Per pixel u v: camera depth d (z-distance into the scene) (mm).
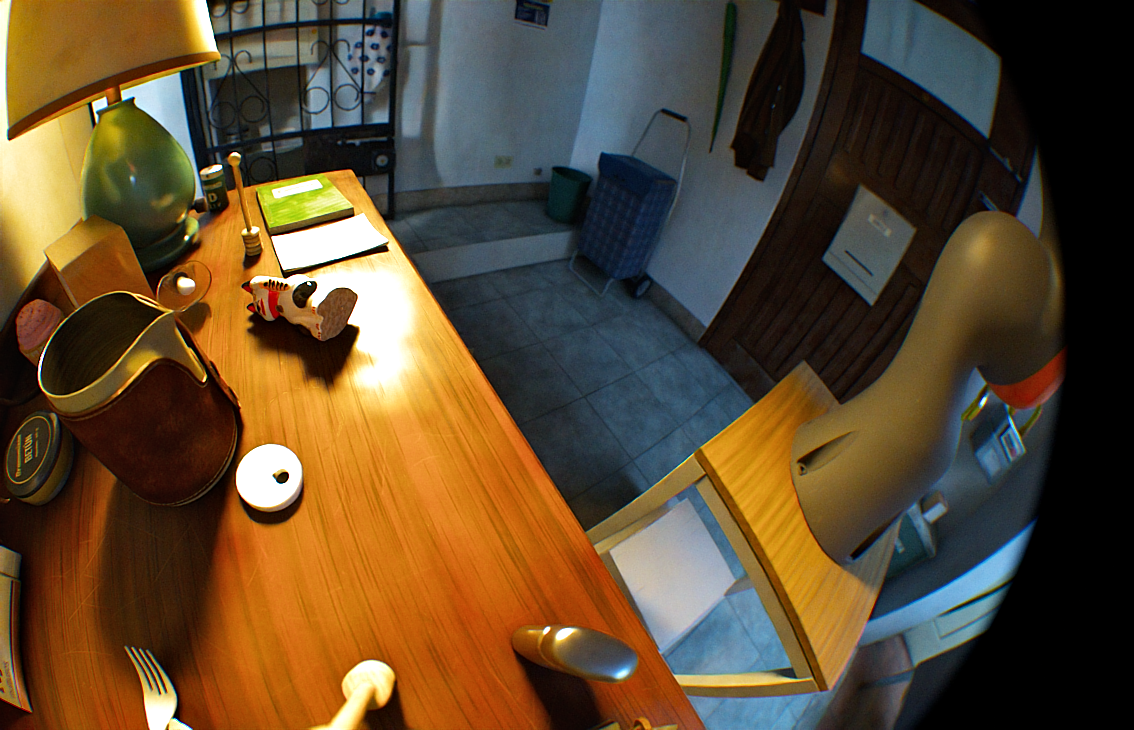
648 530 633
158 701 63
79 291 159
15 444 117
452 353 259
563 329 1484
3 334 158
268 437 195
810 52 531
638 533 629
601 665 74
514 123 1675
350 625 124
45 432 134
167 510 147
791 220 897
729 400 1227
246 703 82
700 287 1403
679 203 1394
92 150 206
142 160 240
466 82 1428
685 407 1198
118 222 244
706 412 1180
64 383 112
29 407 161
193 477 147
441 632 126
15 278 195
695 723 69
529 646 99
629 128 1511
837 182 660
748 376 1224
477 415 221
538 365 1322
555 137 1827
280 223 369
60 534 108
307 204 410
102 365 145
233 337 251
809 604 156
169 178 272
